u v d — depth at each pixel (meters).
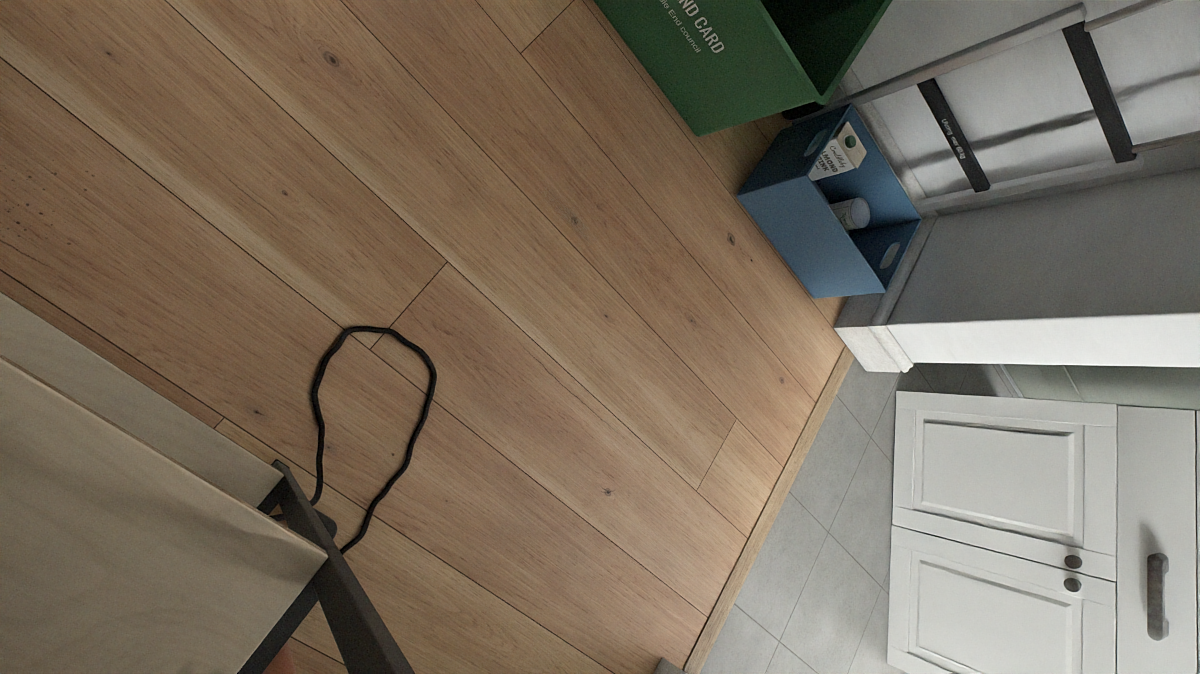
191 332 0.833
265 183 0.887
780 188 1.309
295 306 0.904
